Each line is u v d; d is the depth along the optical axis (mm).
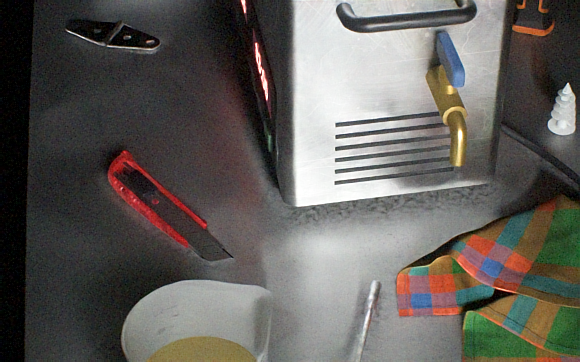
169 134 1171
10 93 1841
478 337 987
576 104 1201
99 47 1272
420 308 1010
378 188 1078
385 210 1095
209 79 1231
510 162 1140
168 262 1051
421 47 989
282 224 1083
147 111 1196
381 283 1022
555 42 1274
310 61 980
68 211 1097
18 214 2167
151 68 1245
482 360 970
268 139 1085
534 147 1140
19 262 2083
